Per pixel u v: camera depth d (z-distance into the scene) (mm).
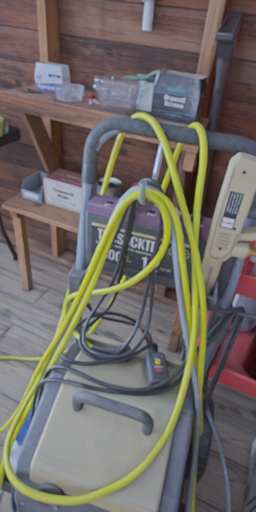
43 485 615
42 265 1848
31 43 1369
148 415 607
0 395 1212
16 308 1567
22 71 1451
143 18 1153
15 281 1720
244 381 1054
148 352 750
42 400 690
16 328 1471
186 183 1214
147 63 1223
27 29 1348
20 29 1357
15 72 1468
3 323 1486
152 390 691
